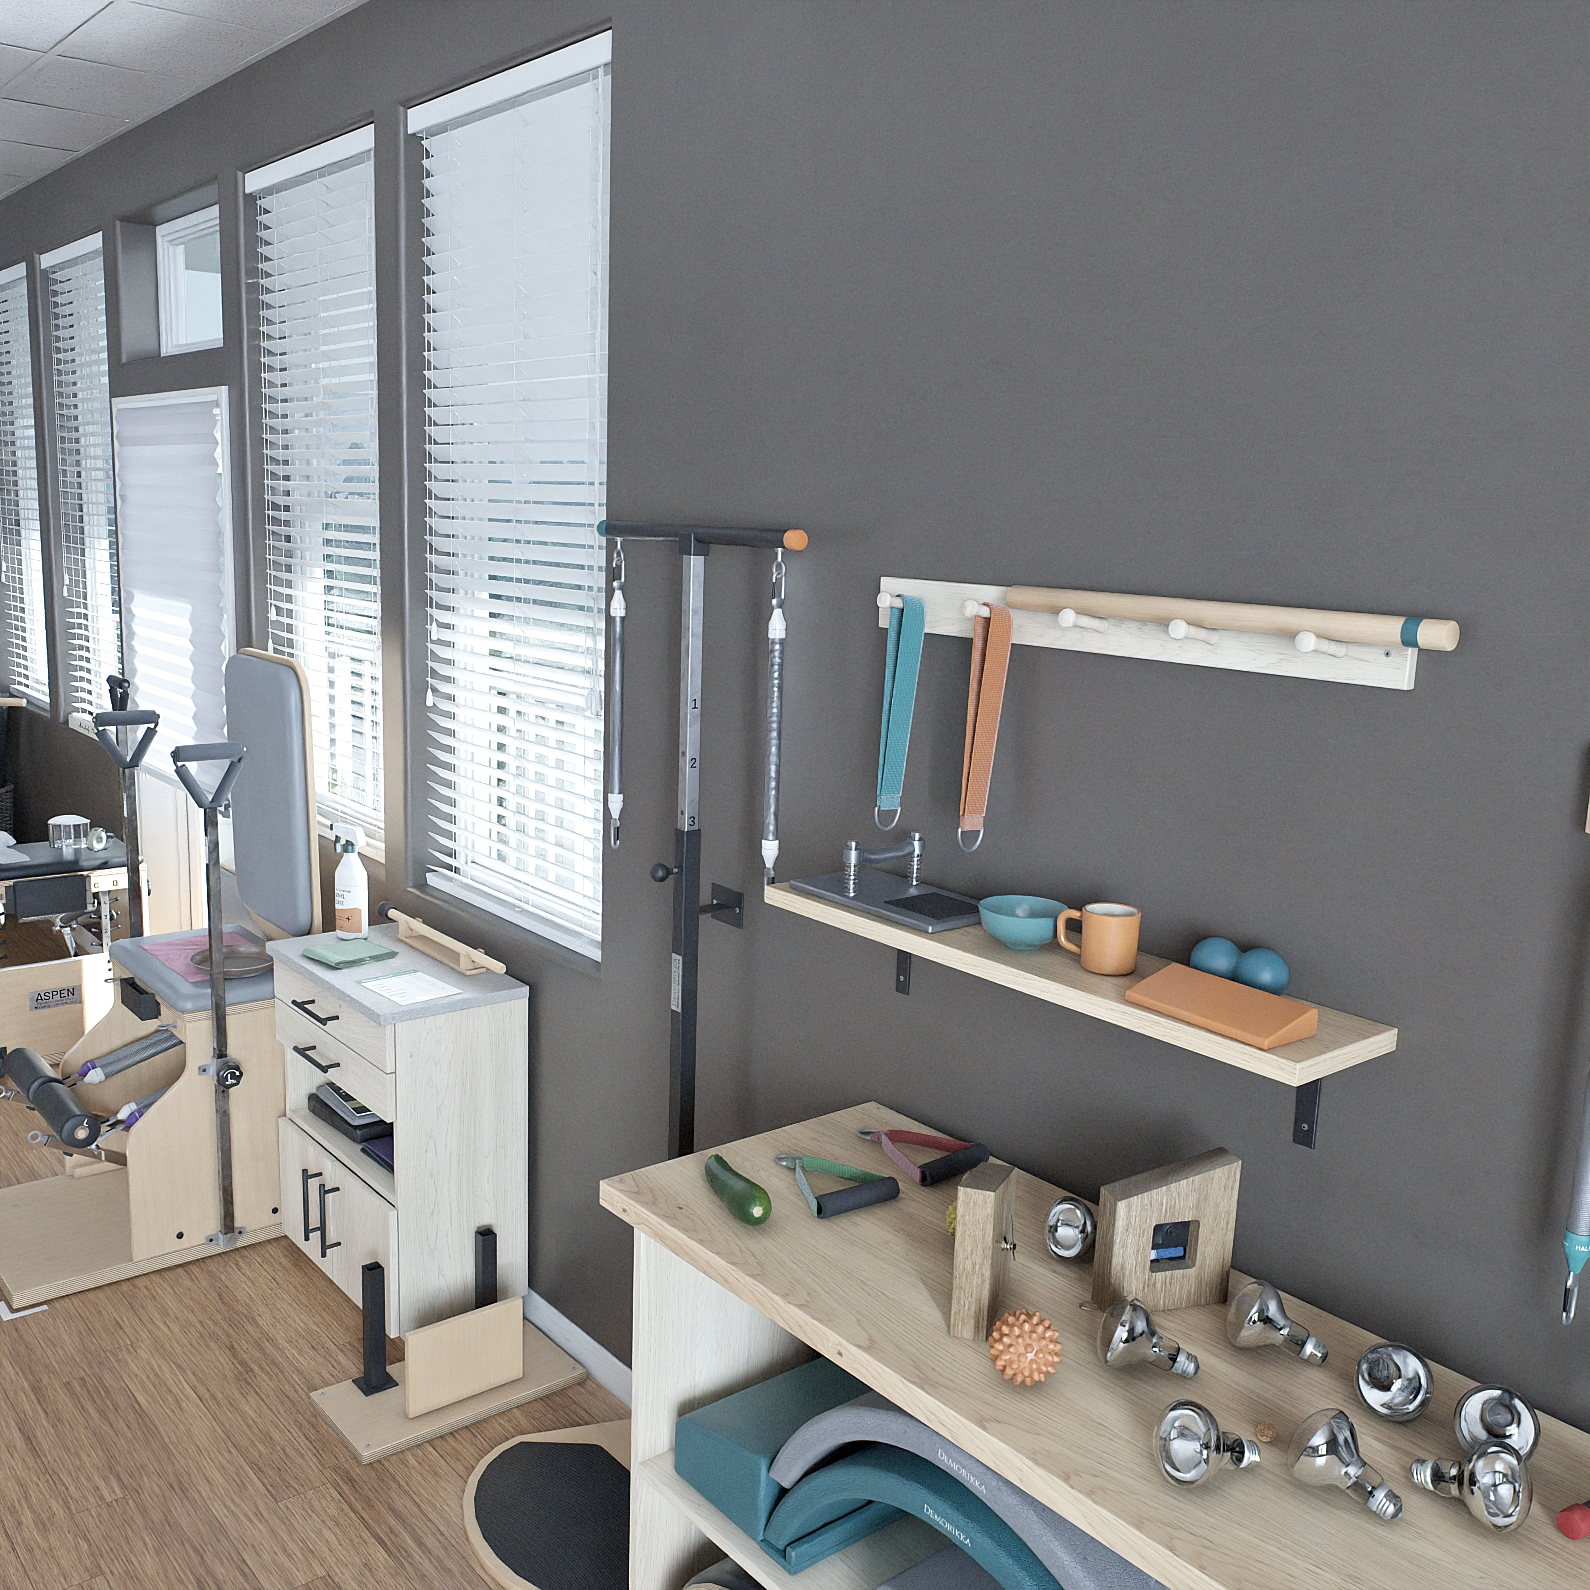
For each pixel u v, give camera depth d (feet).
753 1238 6.374
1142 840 6.489
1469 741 5.348
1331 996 5.860
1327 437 5.659
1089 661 6.621
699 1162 7.093
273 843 12.363
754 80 7.984
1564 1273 5.258
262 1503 9.029
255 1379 10.290
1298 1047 5.407
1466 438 5.258
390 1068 10.077
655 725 9.235
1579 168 4.892
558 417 10.304
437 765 12.150
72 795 19.640
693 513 8.742
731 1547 6.583
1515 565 5.168
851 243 7.531
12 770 22.046
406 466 11.580
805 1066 8.411
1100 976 6.167
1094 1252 6.356
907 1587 5.888
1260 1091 6.147
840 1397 7.036
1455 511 5.311
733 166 8.181
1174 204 6.077
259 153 13.091
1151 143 6.134
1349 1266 5.905
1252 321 5.856
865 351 7.525
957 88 6.904
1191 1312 5.898
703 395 8.569
